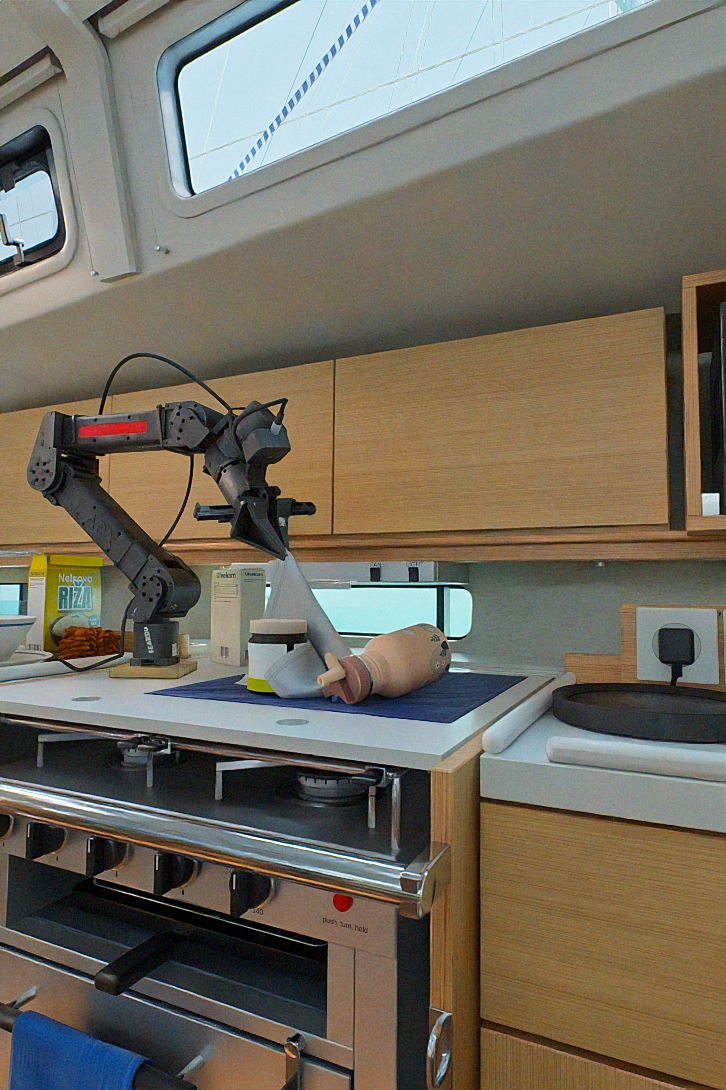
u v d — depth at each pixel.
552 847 0.457
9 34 1.012
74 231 1.121
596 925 0.441
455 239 0.912
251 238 0.965
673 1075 0.417
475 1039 0.473
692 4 0.657
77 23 0.971
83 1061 0.556
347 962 0.513
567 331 0.965
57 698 0.707
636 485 0.910
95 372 1.375
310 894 0.528
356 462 1.102
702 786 0.416
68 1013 0.630
